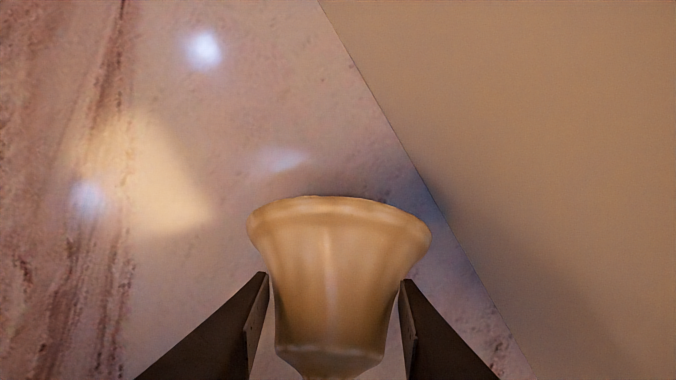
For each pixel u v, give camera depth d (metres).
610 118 0.096
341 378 0.162
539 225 0.160
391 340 0.286
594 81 0.094
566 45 0.095
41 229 0.249
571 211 0.134
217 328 0.136
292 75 0.258
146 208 0.255
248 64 0.254
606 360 0.175
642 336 0.138
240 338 0.136
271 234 0.171
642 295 0.124
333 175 0.268
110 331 0.260
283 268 0.169
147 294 0.261
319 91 0.262
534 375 0.303
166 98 0.250
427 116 0.201
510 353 0.299
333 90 0.263
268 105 0.258
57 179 0.247
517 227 0.180
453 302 0.289
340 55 0.261
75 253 0.253
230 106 0.255
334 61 0.261
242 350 0.139
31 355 0.256
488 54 0.125
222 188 0.260
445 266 0.285
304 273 0.163
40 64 0.239
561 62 0.100
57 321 0.256
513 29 0.108
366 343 0.158
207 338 0.131
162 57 0.247
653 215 0.101
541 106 0.116
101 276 0.256
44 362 0.257
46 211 0.248
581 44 0.091
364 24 0.206
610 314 0.149
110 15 0.241
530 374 0.303
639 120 0.089
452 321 0.290
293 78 0.259
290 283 0.166
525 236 0.178
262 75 0.256
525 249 0.186
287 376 0.279
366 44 0.221
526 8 0.100
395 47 0.187
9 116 0.240
